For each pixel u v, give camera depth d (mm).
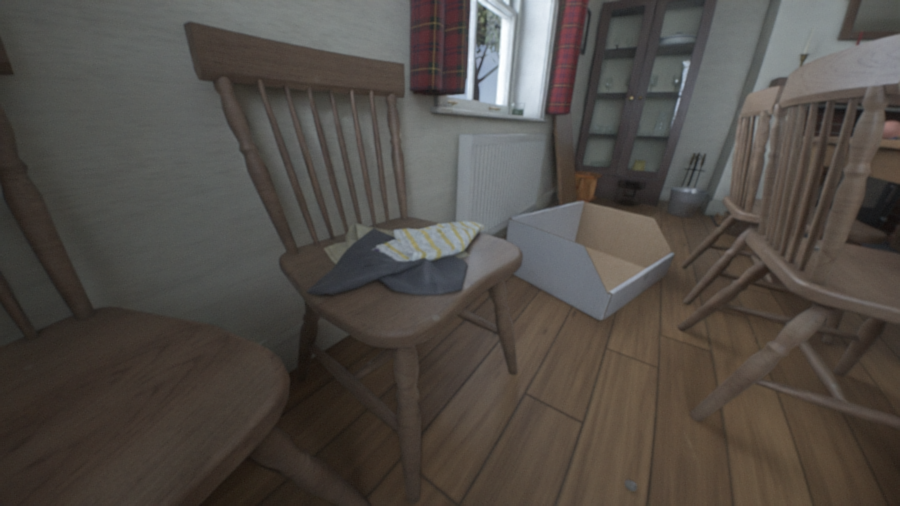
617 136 2508
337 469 535
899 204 1680
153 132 436
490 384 738
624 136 2472
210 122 495
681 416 638
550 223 1438
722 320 980
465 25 729
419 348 862
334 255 551
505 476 528
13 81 306
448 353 843
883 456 498
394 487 508
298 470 332
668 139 2292
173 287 515
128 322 352
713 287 1198
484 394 709
